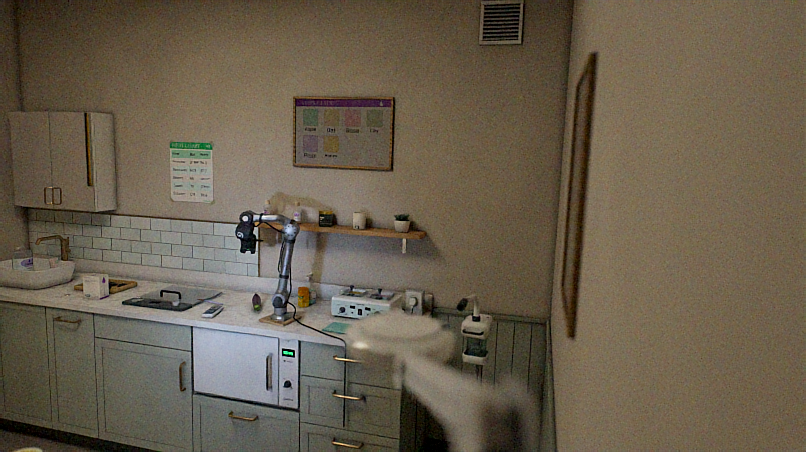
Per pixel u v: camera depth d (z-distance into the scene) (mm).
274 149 2986
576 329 1107
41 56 3337
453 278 2801
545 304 2689
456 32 2645
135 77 3172
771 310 211
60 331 2808
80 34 3239
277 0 2875
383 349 830
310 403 2457
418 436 2773
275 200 3023
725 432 250
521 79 2590
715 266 280
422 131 2750
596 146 953
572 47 2277
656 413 384
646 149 489
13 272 2981
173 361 2636
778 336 203
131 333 2684
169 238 3236
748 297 234
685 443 311
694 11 356
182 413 2660
